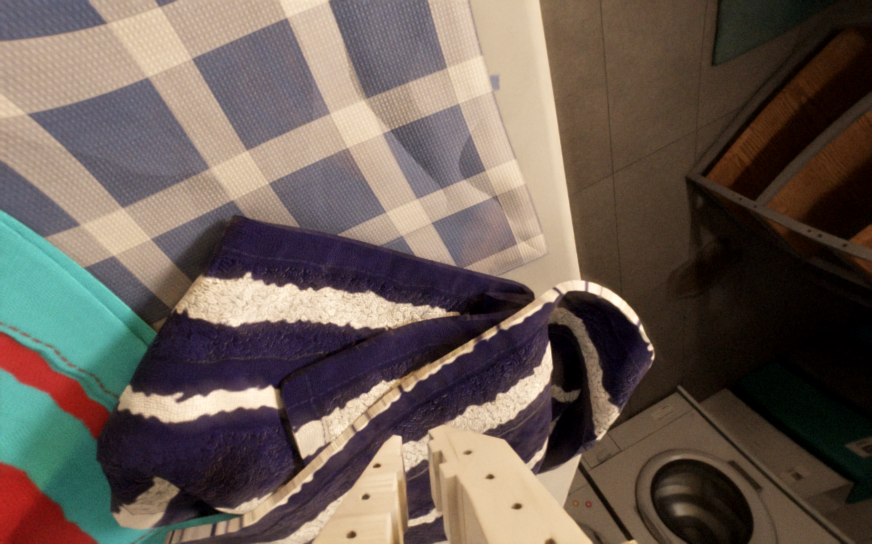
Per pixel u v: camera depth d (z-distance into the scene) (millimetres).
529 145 158
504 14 131
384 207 149
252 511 157
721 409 2438
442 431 112
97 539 160
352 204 145
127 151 115
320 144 131
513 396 175
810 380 2479
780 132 1448
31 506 149
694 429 2137
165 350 127
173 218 128
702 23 1205
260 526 160
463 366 167
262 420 147
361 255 151
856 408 2341
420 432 177
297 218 141
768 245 1901
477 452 102
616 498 2030
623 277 1665
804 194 1339
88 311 130
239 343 137
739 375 2503
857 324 2614
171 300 140
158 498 149
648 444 2151
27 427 142
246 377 142
